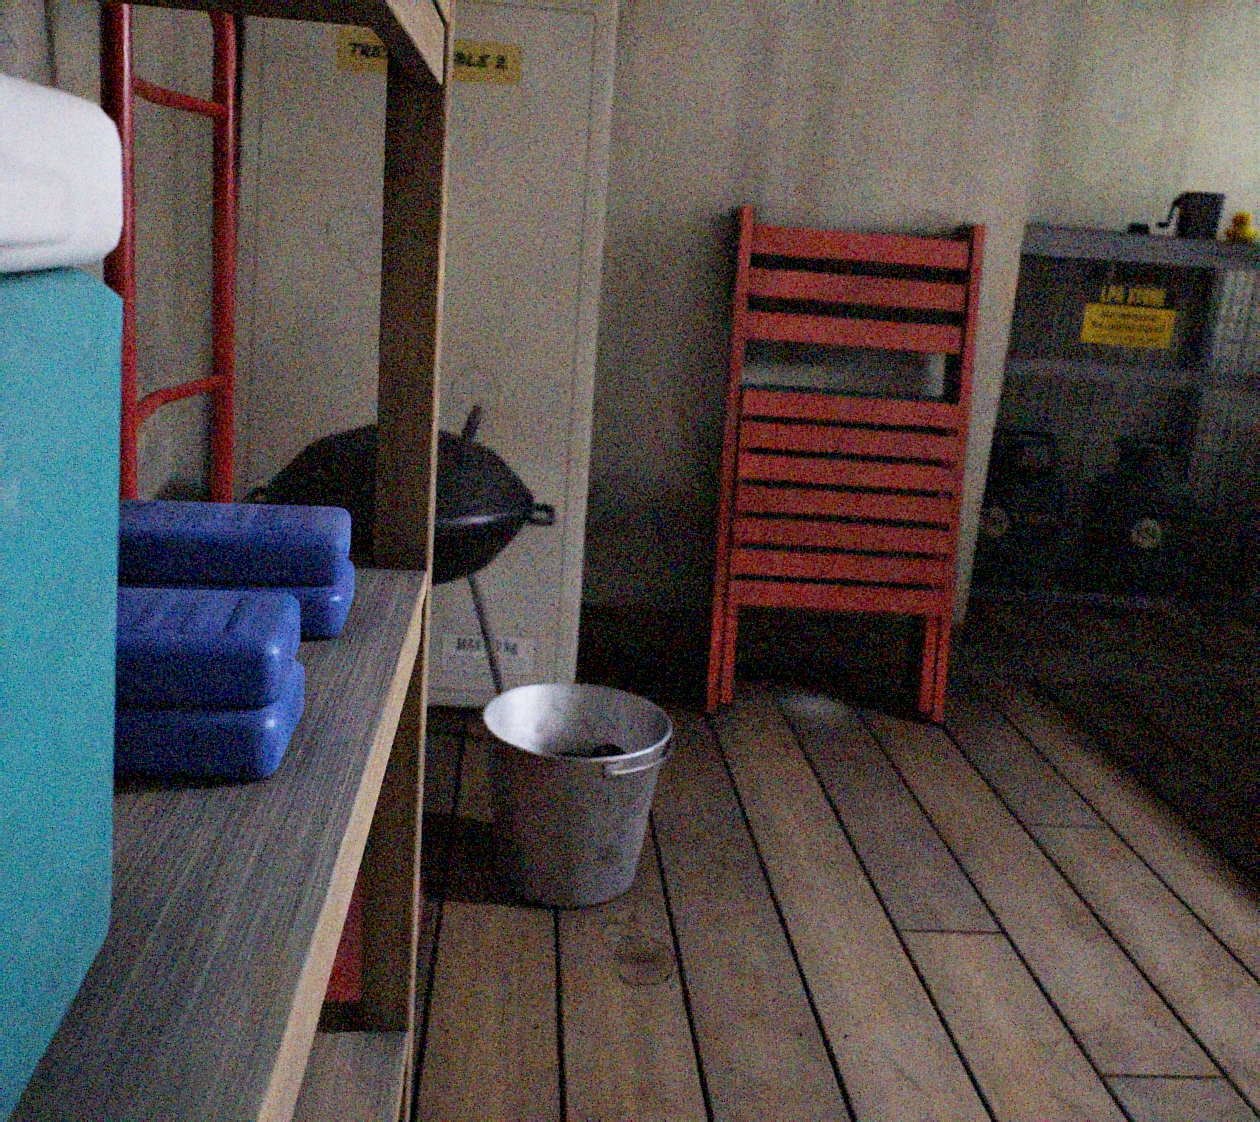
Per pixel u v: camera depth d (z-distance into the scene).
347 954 1.380
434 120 0.869
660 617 2.401
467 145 1.998
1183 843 1.835
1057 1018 1.383
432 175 0.879
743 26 2.142
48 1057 0.388
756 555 2.138
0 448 0.302
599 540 2.358
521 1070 1.227
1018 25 2.176
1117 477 3.130
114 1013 0.411
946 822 1.840
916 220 2.249
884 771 2.002
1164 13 3.112
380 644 0.782
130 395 1.016
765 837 1.748
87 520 0.376
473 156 2.000
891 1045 1.312
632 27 2.129
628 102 2.159
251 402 2.009
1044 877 1.699
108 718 0.417
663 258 2.232
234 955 0.448
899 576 2.163
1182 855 1.797
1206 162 3.215
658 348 2.273
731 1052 1.280
